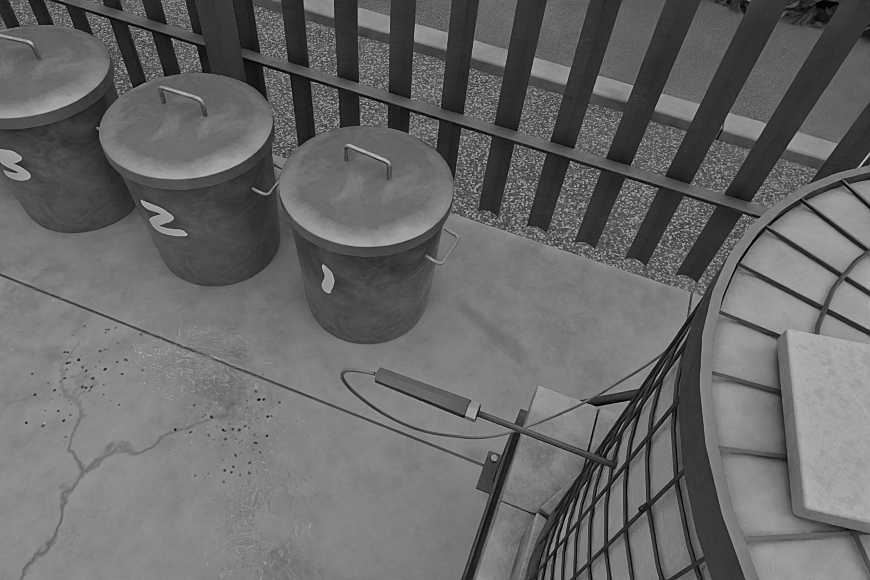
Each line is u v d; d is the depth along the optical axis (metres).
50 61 1.562
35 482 1.401
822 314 0.417
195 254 1.639
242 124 1.496
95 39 1.681
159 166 1.404
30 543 1.325
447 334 1.726
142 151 1.417
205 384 1.577
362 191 1.374
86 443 1.463
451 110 1.725
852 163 1.426
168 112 1.473
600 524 0.557
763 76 2.592
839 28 1.243
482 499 1.458
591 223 1.842
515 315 1.783
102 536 1.345
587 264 1.920
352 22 1.630
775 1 1.246
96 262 1.777
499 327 1.754
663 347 1.757
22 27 1.680
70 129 1.577
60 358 1.589
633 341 1.761
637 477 0.483
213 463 1.459
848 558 0.326
